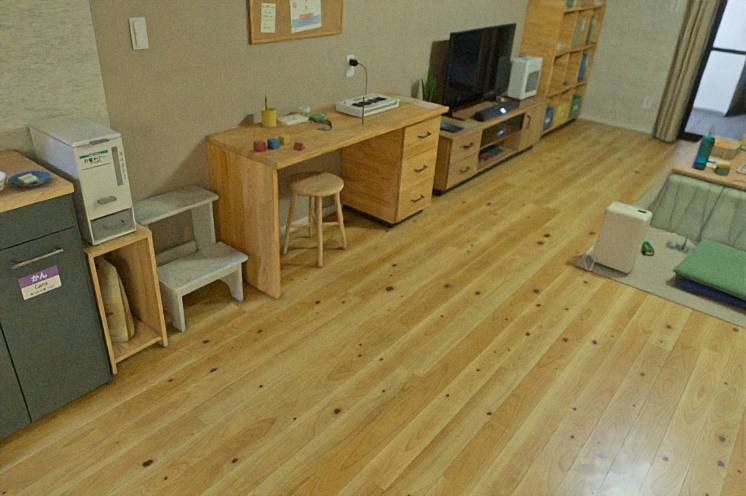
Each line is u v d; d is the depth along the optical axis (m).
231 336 2.497
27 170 1.858
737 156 3.860
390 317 2.690
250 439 1.999
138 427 2.018
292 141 2.663
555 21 4.740
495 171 4.501
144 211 2.419
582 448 2.049
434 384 2.300
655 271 3.214
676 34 5.251
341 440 2.019
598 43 5.700
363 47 3.346
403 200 3.420
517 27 4.831
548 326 2.697
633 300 2.942
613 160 4.902
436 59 4.010
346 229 3.468
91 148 1.883
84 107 2.181
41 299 1.843
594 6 5.203
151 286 2.274
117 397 2.140
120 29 2.185
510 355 2.491
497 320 2.717
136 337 2.357
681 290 3.047
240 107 2.777
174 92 2.463
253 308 2.691
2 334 1.918
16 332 1.815
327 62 3.150
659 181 4.496
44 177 1.793
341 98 3.348
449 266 3.143
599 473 1.955
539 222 3.712
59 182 1.788
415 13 3.631
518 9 4.731
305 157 2.530
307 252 3.191
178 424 2.041
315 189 2.905
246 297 2.768
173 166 2.590
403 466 1.934
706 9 4.871
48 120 2.017
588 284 3.057
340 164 3.559
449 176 3.897
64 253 1.850
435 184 3.955
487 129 4.421
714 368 2.491
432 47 3.918
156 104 2.415
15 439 1.942
